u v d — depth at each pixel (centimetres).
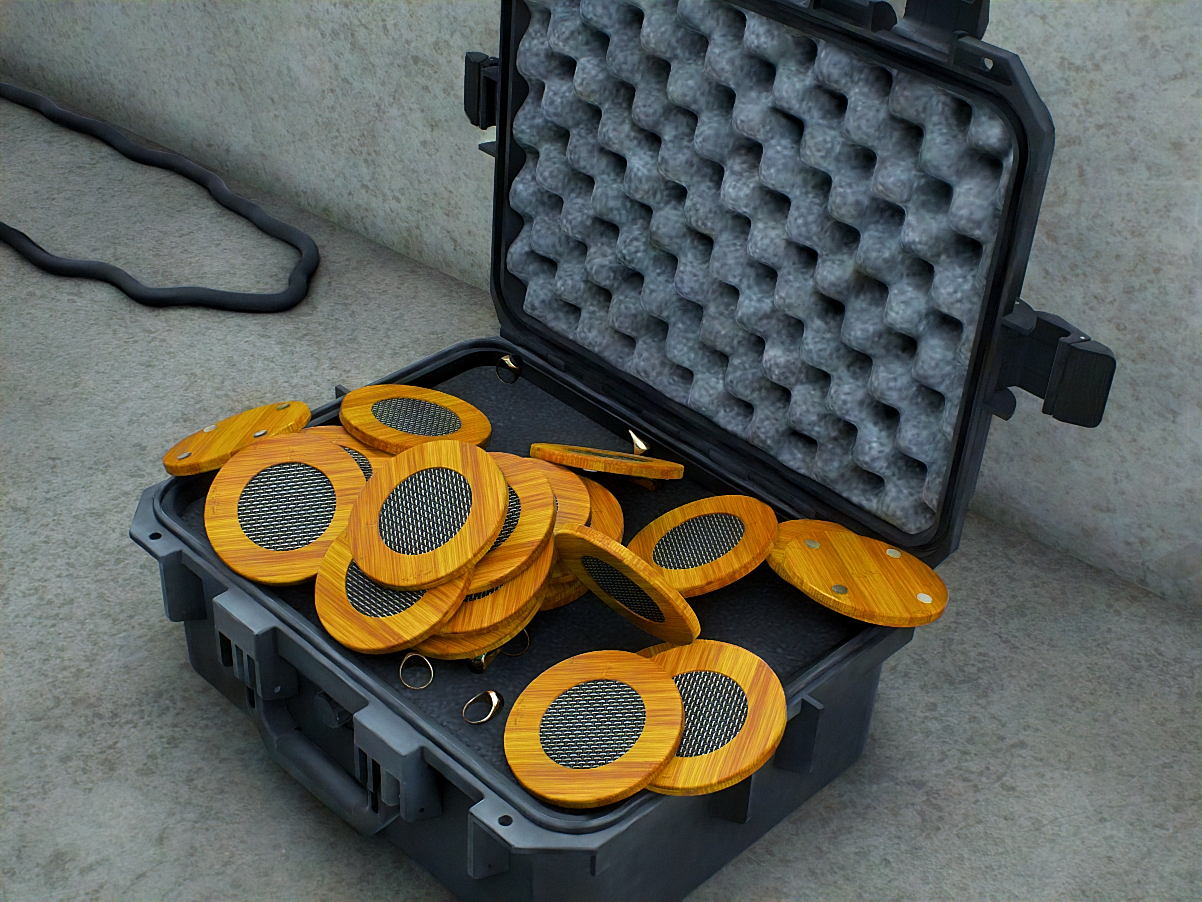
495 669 103.6
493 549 103.3
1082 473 130.6
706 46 110.0
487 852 96.0
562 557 105.1
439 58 152.1
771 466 115.6
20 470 136.7
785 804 110.1
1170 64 112.6
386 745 97.0
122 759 112.9
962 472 104.3
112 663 119.9
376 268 164.1
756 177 109.0
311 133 166.8
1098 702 121.6
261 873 106.0
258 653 104.4
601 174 119.0
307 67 163.0
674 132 113.0
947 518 107.6
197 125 176.9
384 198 164.6
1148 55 113.3
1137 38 113.2
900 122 100.6
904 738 117.9
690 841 102.4
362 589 103.5
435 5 149.6
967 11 95.8
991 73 93.7
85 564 128.1
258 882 105.4
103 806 109.6
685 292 115.6
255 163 173.9
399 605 101.9
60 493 134.7
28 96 186.6
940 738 118.1
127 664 119.9
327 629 102.7
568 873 92.9
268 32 164.1
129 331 153.4
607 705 97.4
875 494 112.3
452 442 106.1
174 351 151.2
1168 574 130.0
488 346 129.6
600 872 93.0
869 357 109.9
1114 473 128.9
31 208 170.0
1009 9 117.7
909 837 110.9
